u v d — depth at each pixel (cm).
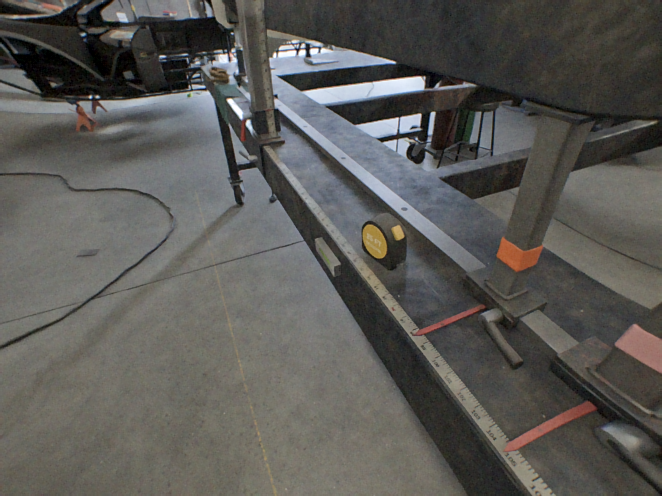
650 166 307.1
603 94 31.1
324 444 128.6
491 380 42.2
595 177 297.3
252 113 105.8
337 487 116.7
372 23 60.6
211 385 149.5
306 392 145.9
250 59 95.5
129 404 142.7
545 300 48.6
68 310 184.8
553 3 33.4
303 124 118.3
